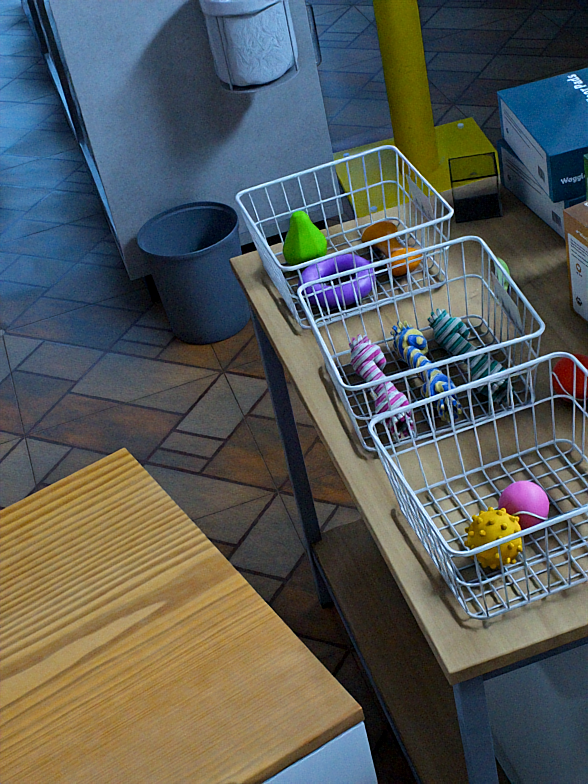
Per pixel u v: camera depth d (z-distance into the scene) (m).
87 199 4.366
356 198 4.023
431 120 3.986
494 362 1.883
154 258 3.437
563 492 1.726
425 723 2.265
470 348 1.933
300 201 3.730
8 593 1.765
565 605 1.577
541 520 1.648
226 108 3.533
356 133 4.380
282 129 3.606
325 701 1.525
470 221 2.283
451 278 2.158
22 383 3.603
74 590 1.746
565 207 2.138
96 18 3.322
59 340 3.736
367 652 2.411
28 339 3.769
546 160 2.095
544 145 2.101
